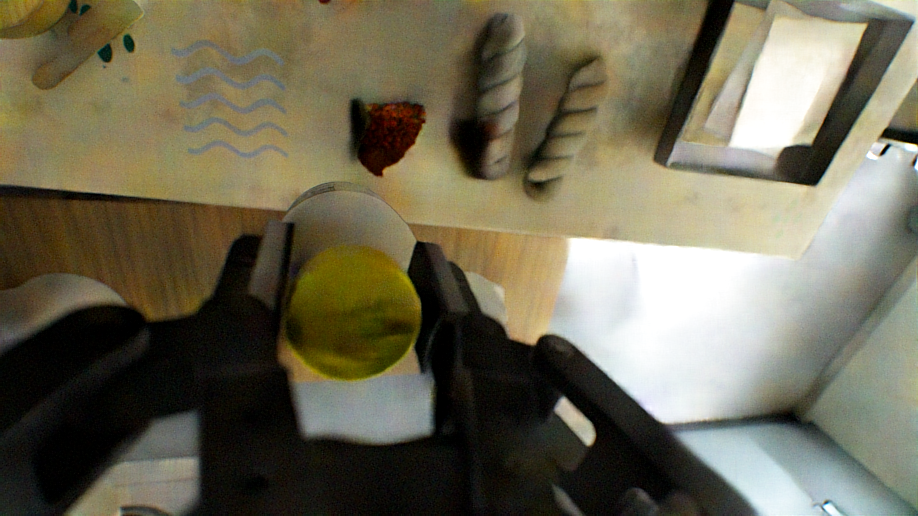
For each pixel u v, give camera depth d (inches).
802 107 24.62
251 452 2.09
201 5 15.55
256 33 16.40
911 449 95.25
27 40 14.79
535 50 19.44
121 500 61.27
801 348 103.06
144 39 15.61
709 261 79.02
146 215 25.21
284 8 16.24
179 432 66.64
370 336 4.32
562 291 73.06
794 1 21.44
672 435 3.42
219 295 3.24
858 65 24.44
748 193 27.33
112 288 26.82
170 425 65.53
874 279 96.43
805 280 89.77
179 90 16.66
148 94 16.46
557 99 20.87
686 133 23.58
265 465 2.05
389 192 20.99
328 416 73.29
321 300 4.08
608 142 22.80
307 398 70.04
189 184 18.44
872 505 91.45
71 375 2.36
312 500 1.98
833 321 100.75
